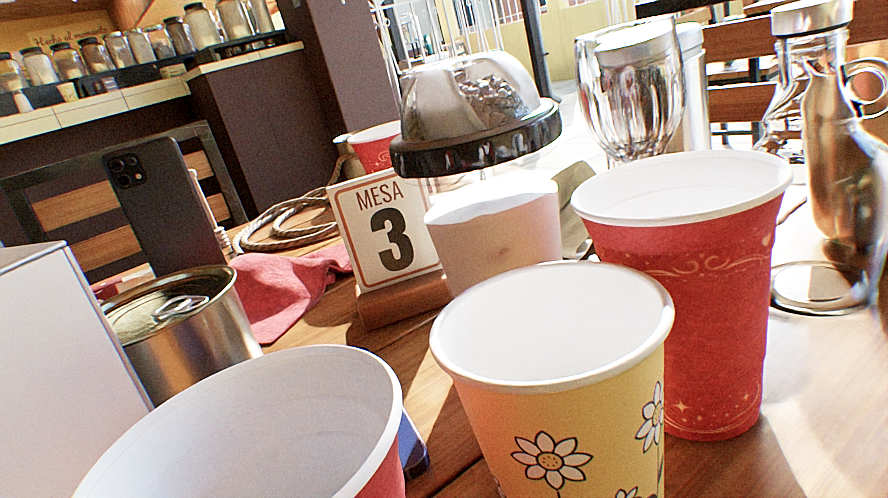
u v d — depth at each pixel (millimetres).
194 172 702
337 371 161
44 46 8120
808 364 257
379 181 390
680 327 206
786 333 282
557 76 7157
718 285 195
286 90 3016
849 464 204
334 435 167
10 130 2523
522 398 154
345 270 513
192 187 583
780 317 295
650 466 174
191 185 582
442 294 405
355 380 157
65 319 235
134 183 564
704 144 432
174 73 3274
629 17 6013
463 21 3547
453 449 266
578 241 423
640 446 167
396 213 399
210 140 1203
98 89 2912
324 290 490
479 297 213
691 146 426
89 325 244
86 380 241
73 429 235
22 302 221
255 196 3010
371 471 109
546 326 223
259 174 3003
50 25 8123
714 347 207
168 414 154
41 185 2848
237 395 164
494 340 219
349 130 3029
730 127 3200
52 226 1083
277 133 3024
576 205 217
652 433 170
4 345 215
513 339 223
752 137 2238
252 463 166
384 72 3095
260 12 2941
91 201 1112
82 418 239
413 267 415
